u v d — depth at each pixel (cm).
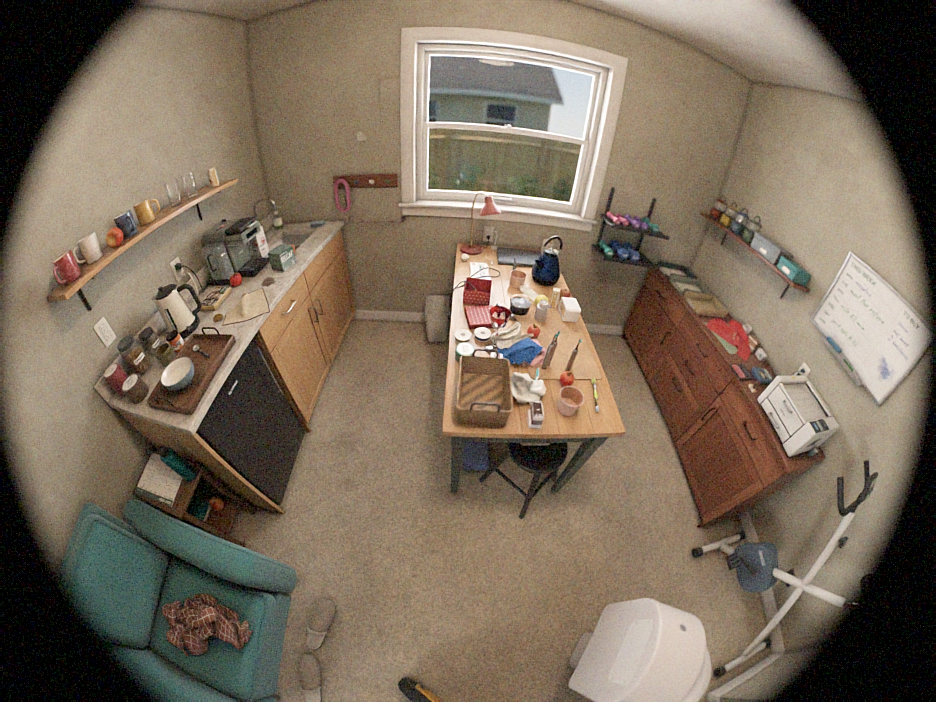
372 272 230.1
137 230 71.8
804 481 90.4
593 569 122.7
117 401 72.5
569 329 145.2
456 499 152.4
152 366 88.3
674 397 178.6
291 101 139.2
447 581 119.6
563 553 130.4
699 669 33.9
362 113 150.1
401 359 227.7
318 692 69.1
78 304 56.1
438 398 203.0
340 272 211.6
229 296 126.4
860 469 56.5
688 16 69.1
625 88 131.3
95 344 65.7
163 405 73.1
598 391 117.1
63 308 49.1
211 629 51.2
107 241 58.2
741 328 150.3
